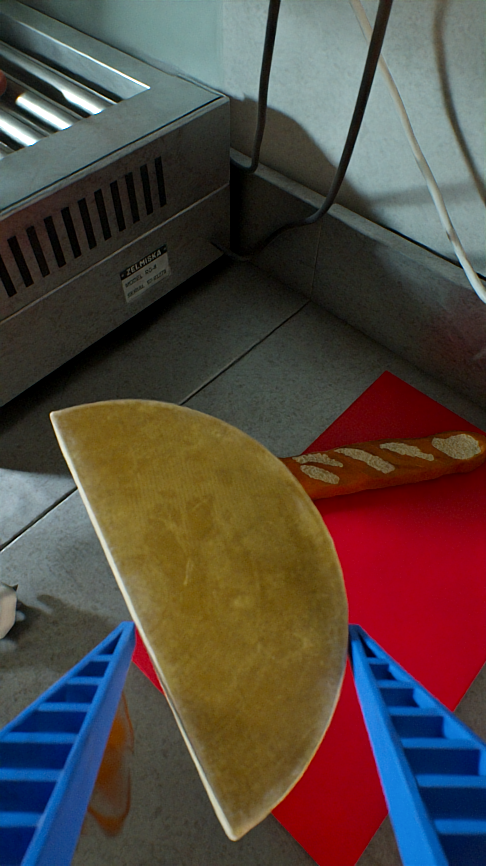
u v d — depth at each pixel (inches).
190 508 7.08
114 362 21.64
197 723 6.06
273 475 7.47
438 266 18.25
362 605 16.25
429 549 17.21
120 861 13.12
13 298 17.31
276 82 19.42
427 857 3.94
